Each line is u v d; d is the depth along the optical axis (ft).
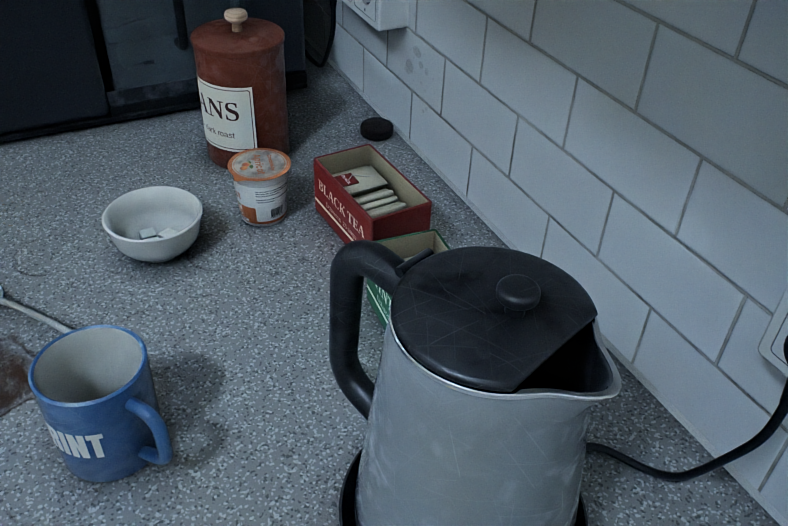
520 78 2.402
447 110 2.895
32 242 2.632
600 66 2.048
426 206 2.512
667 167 1.917
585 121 2.165
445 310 1.349
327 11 3.762
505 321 1.330
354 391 1.858
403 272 1.462
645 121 1.946
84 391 1.974
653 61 1.868
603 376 1.321
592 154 2.174
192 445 1.984
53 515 1.809
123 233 2.598
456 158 2.929
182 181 2.971
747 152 1.683
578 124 2.197
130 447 1.835
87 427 1.731
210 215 2.798
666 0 1.781
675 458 2.009
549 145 2.353
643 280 2.113
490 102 2.601
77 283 2.471
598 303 2.332
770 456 1.851
